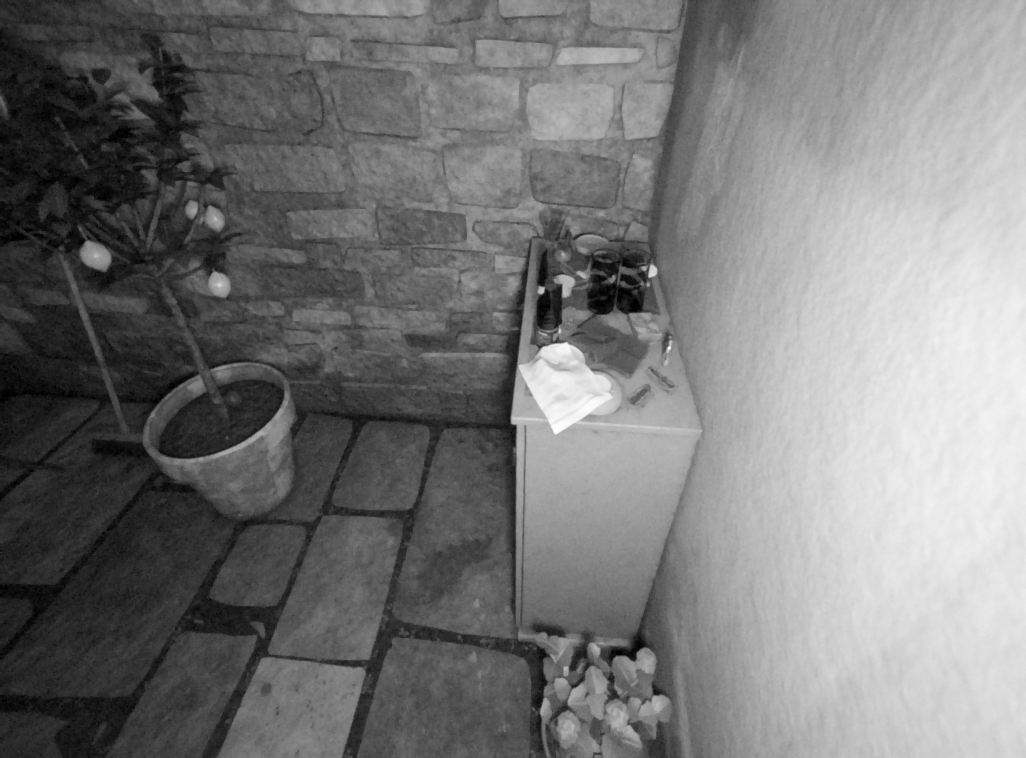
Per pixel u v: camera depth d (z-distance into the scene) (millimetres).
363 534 1851
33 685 1486
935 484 421
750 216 831
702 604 973
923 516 432
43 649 1557
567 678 1220
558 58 1414
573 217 1684
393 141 1598
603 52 1392
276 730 1382
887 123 503
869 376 508
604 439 1034
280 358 2174
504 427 2284
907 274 463
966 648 390
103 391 2412
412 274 1879
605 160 1567
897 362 470
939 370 422
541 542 1270
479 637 1572
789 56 721
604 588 1372
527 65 1430
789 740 634
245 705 1429
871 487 497
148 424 1690
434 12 1378
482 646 1551
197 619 1612
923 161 453
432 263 1835
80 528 1870
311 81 1506
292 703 1430
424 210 1724
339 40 1440
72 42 1525
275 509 1931
